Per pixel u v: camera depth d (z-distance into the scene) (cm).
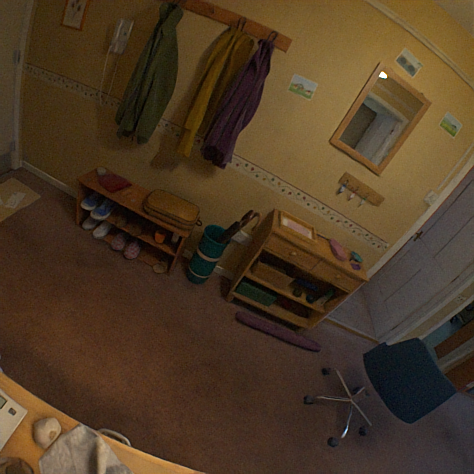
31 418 37.3
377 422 157.7
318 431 137.3
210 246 166.7
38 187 183.6
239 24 110.9
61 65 136.1
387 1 89.2
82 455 36.6
